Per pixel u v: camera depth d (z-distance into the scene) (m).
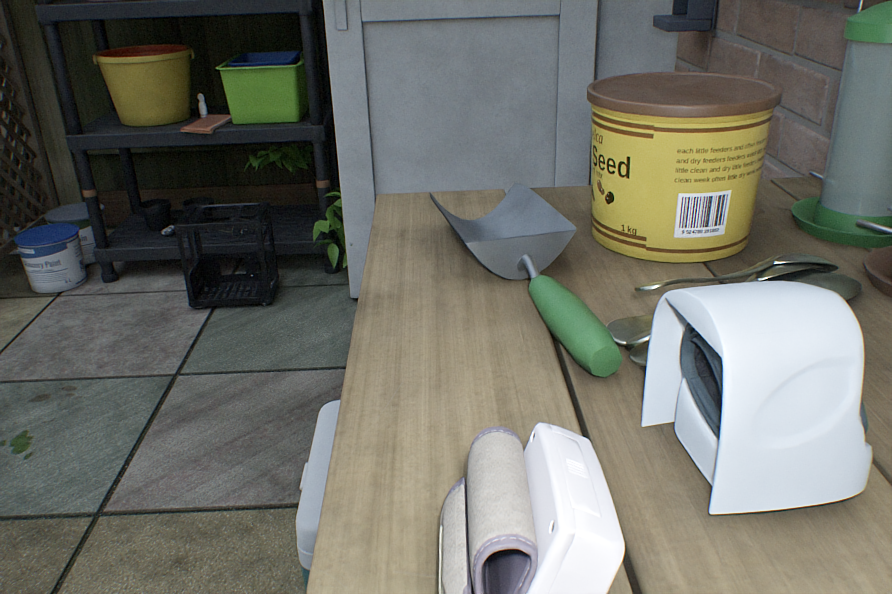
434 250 0.683
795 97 1.086
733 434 0.335
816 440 0.341
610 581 0.275
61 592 1.536
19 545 1.662
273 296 2.775
